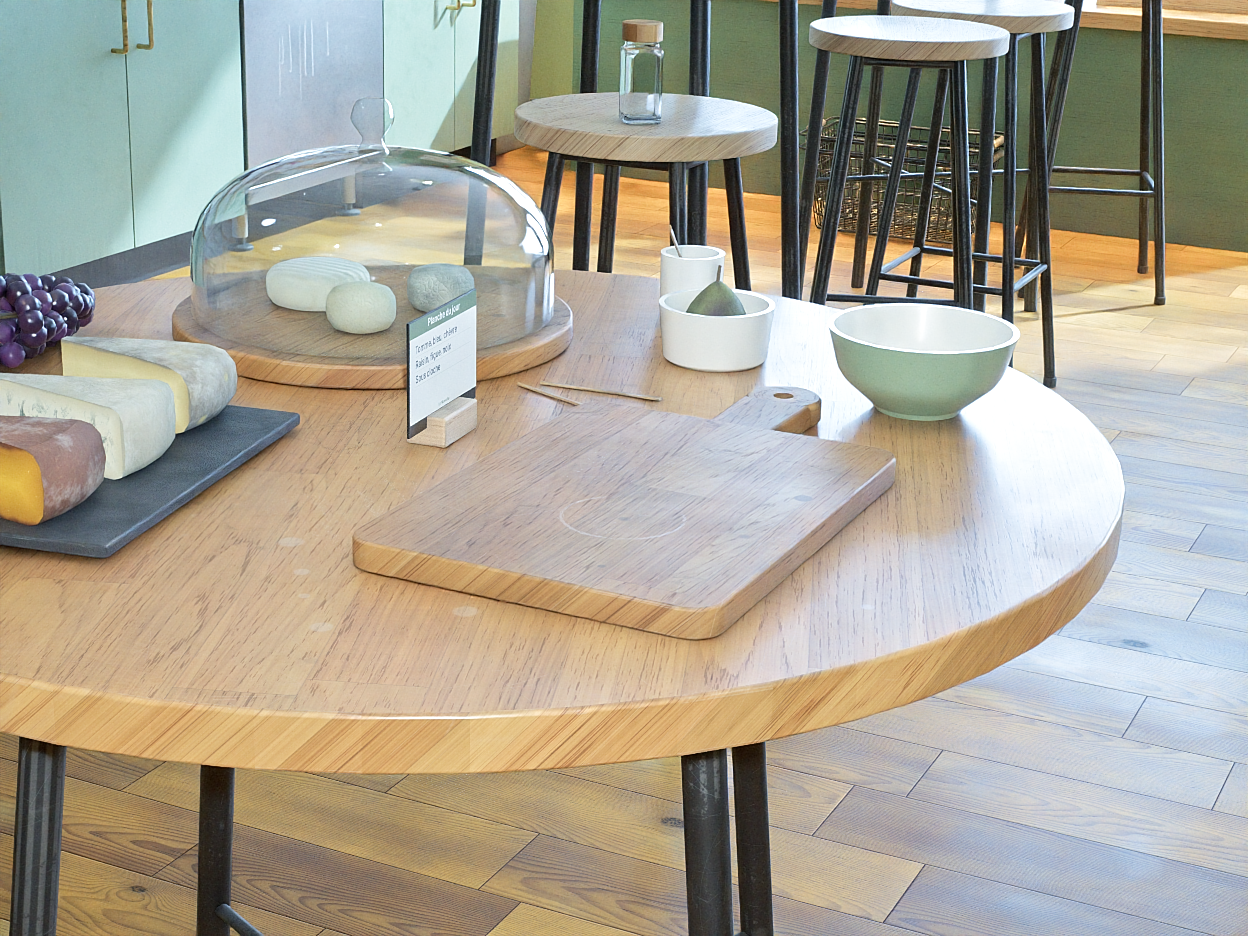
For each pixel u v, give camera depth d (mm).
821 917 2237
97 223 4425
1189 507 3481
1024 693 2780
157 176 4578
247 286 1685
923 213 4089
